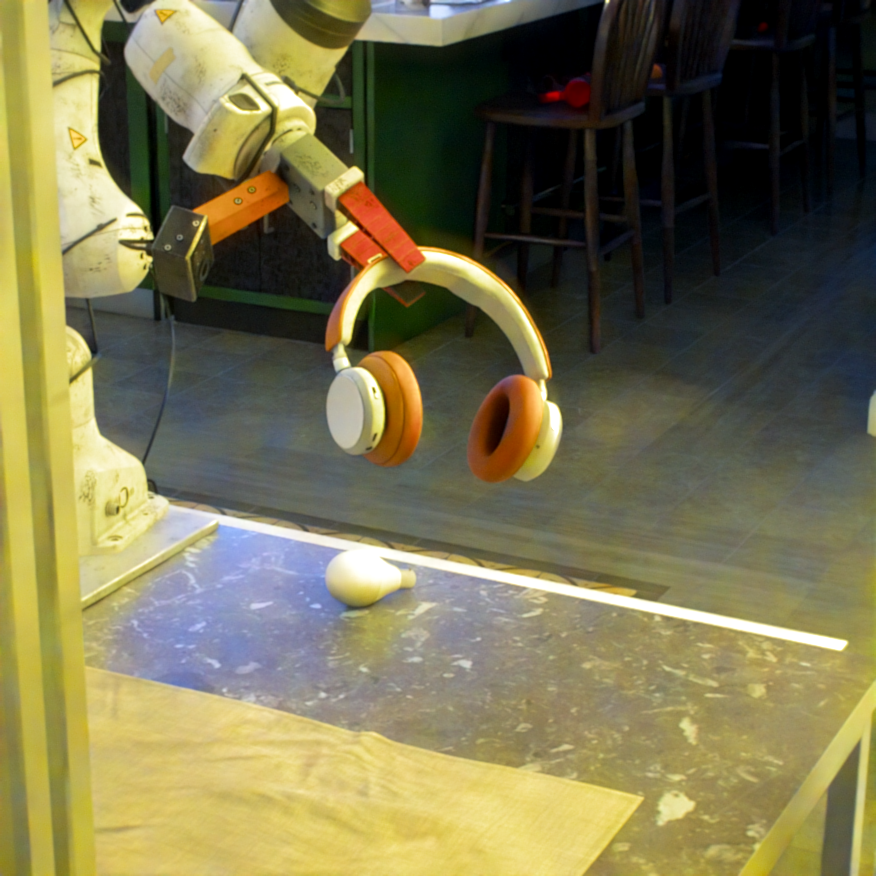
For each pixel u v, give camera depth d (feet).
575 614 6.807
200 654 6.492
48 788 2.402
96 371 17.407
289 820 5.488
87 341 18.270
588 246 17.771
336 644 6.570
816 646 6.578
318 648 6.540
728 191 24.537
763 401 16.727
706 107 20.013
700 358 17.883
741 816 5.534
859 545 13.738
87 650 6.515
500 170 19.583
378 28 16.758
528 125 17.591
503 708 6.143
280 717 6.070
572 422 16.182
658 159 23.492
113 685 6.269
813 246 21.885
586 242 17.777
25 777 2.358
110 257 6.781
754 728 6.028
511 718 6.080
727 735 5.985
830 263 21.175
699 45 19.280
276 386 17.034
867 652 12.123
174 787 5.661
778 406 16.604
